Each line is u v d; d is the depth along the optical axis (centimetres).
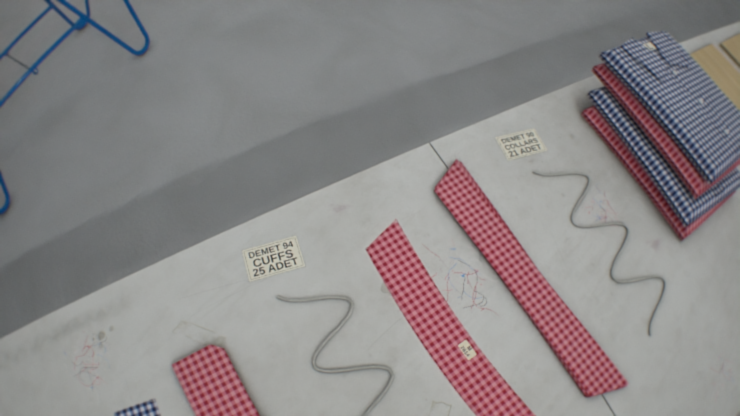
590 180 87.1
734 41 118.0
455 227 80.6
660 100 80.0
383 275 75.5
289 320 71.2
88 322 67.7
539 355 71.0
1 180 150.7
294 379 67.0
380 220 80.3
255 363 67.6
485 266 77.6
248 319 70.7
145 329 68.3
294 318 71.4
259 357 68.1
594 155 90.5
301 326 70.9
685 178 79.1
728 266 80.7
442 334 71.6
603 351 70.8
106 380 63.8
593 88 99.7
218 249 75.7
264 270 74.6
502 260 77.4
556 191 85.7
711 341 73.0
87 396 62.1
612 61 85.4
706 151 75.2
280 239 77.4
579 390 68.5
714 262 80.9
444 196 82.3
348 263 76.3
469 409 66.5
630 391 68.6
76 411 60.6
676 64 85.2
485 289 75.7
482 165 87.1
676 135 78.3
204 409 62.7
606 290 76.9
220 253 75.4
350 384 67.3
